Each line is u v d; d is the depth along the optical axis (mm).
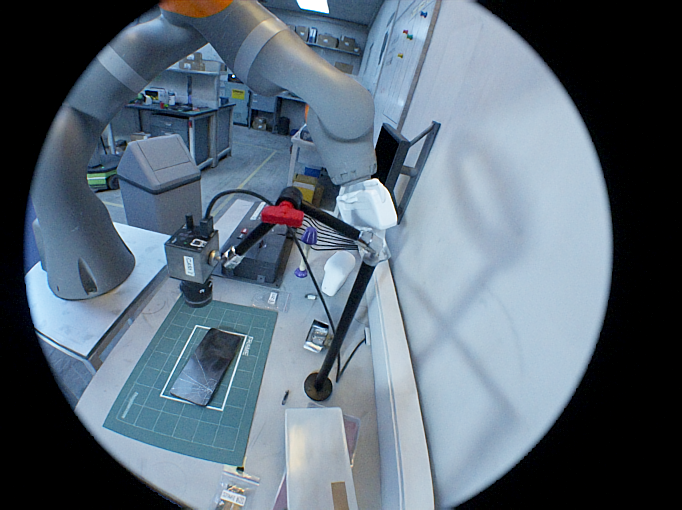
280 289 716
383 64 1737
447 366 407
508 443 242
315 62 398
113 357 458
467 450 302
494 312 332
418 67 875
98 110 455
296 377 517
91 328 510
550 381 219
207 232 323
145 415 390
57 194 427
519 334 280
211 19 376
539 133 300
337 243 966
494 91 415
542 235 277
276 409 456
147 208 1403
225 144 3677
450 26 650
